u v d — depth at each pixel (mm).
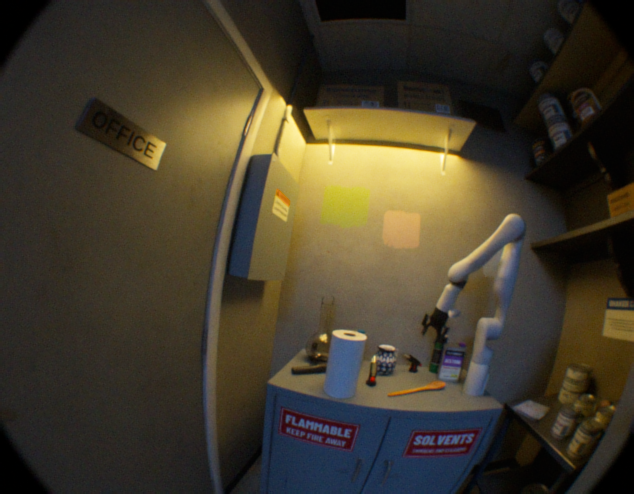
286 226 971
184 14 277
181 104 410
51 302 175
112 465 180
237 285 799
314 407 652
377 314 1089
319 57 1259
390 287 1095
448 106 878
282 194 883
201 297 607
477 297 974
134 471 232
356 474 520
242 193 762
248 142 717
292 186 978
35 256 147
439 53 980
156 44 263
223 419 692
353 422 614
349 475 567
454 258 1036
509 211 983
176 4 237
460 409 539
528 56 623
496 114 1052
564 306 788
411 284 1072
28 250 133
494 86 1045
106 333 292
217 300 664
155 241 428
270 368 1166
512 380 823
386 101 1255
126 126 287
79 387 195
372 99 987
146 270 407
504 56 746
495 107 1066
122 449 234
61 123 149
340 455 595
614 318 349
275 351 1178
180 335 517
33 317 133
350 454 589
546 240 769
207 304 633
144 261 400
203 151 535
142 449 294
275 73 796
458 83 1154
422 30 842
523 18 387
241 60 565
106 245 300
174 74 352
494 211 1008
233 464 718
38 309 146
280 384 703
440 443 520
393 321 1065
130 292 362
